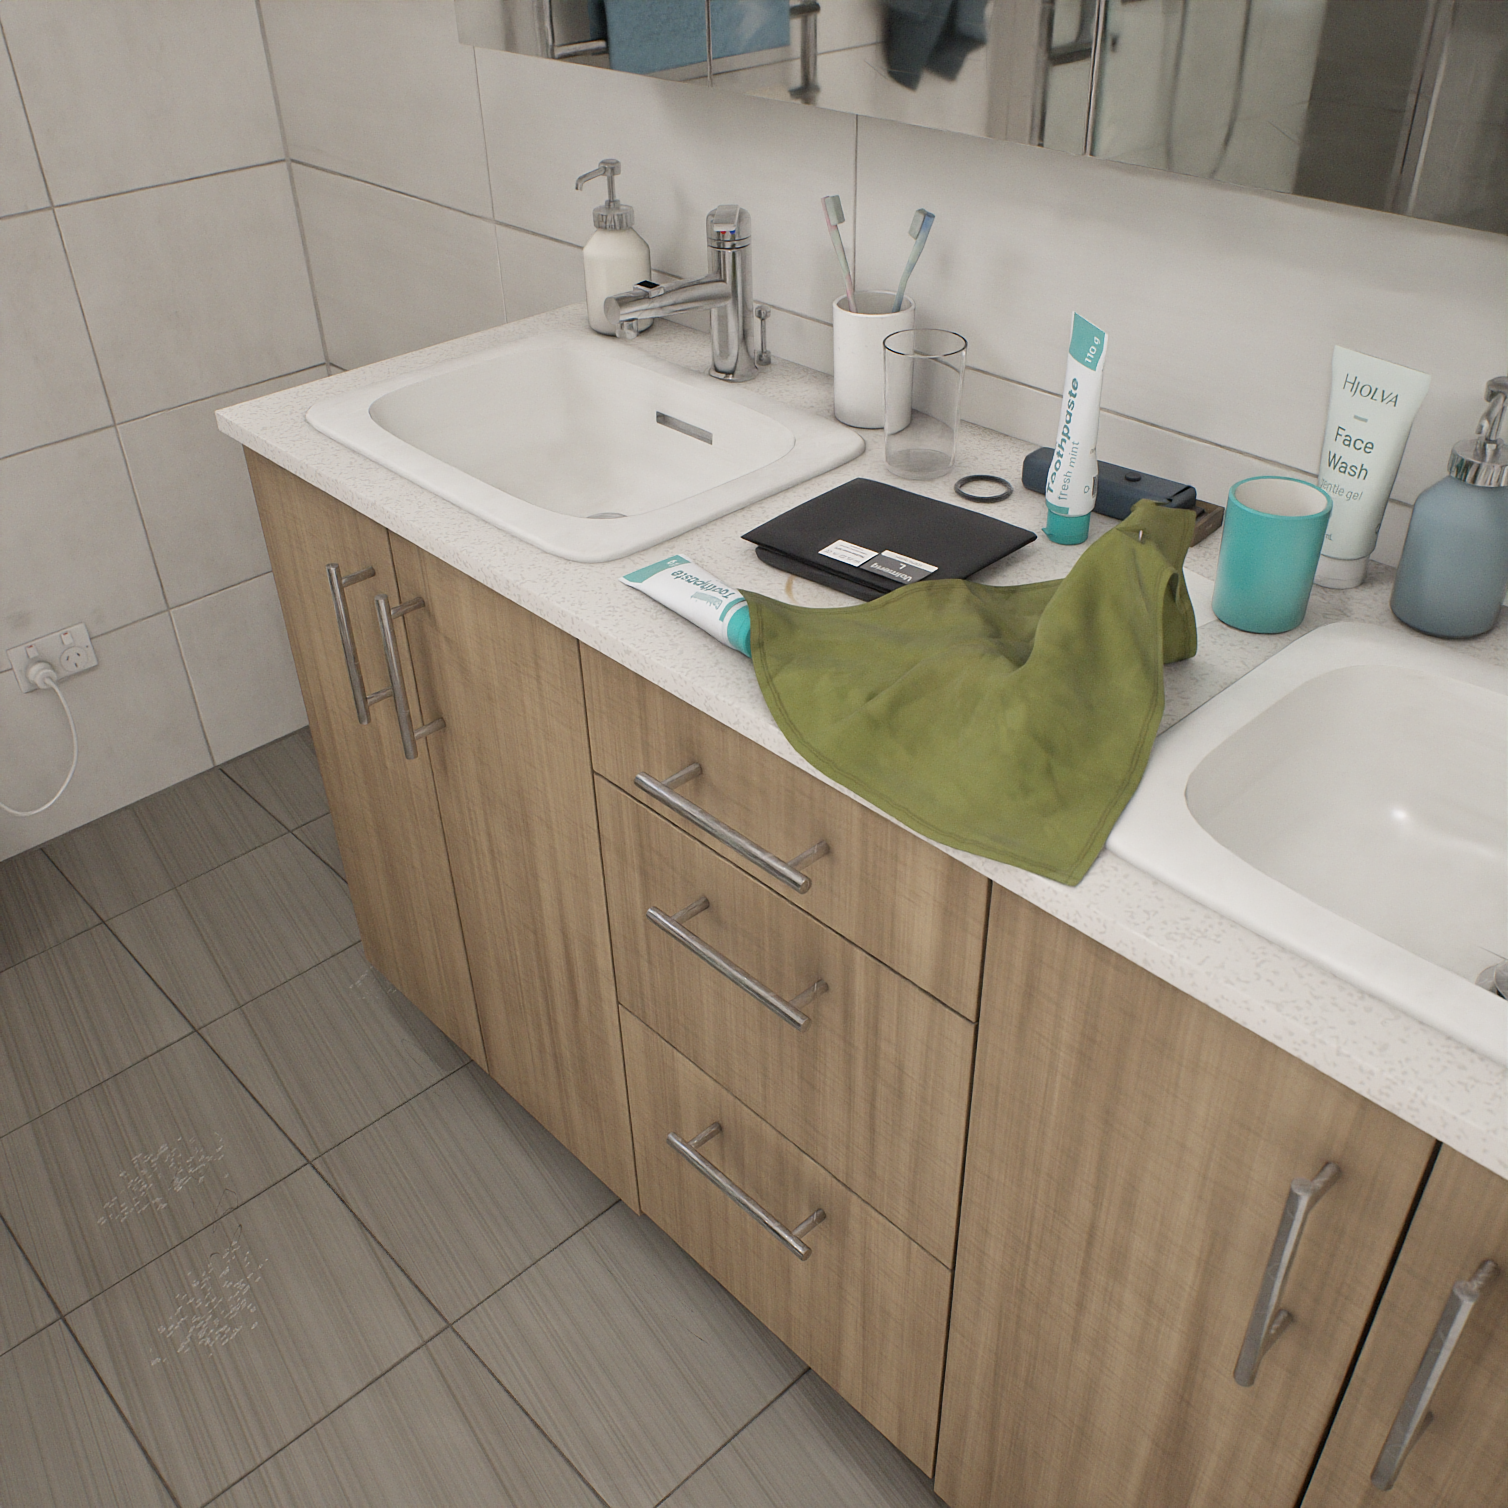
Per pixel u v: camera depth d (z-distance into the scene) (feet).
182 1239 5.348
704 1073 4.065
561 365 4.917
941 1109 3.241
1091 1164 2.916
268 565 7.582
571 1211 5.413
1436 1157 2.316
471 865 4.699
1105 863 2.615
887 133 4.112
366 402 4.520
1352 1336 2.559
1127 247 3.696
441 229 6.047
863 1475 4.549
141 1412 4.780
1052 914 2.600
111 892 7.020
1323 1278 2.553
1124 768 2.780
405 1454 4.643
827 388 4.586
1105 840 2.633
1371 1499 2.703
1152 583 2.746
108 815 7.520
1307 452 3.563
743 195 4.647
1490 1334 2.319
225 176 6.603
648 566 3.589
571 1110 4.950
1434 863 3.137
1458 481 3.093
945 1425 3.866
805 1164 3.837
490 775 4.296
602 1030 4.467
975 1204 3.300
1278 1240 2.389
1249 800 3.032
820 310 4.608
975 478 3.972
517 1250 5.276
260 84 6.538
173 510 7.091
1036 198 3.836
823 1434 4.665
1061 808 2.734
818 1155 3.762
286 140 6.709
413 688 4.453
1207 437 3.754
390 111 5.963
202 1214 5.438
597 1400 4.784
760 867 3.112
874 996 3.252
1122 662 2.875
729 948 3.655
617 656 3.352
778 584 3.518
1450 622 3.186
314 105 6.393
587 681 3.627
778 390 4.582
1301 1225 2.349
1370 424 3.219
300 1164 5.624
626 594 3.496
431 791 4.691
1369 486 3.269
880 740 2.901
